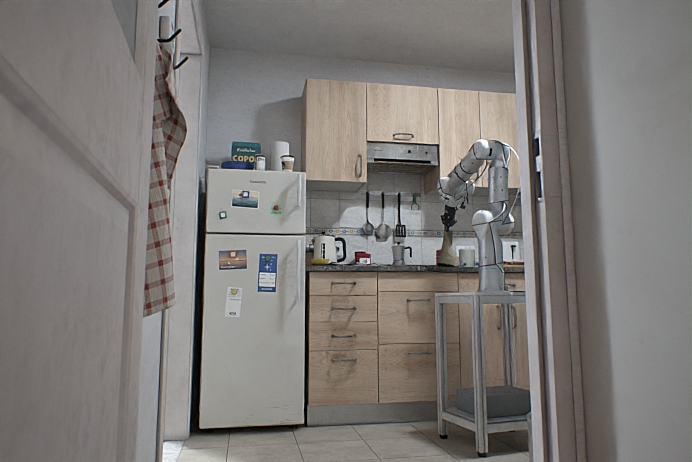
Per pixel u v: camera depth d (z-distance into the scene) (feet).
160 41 4.789
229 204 9.687
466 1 10.307
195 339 10.243
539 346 3.720
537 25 3.926
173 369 8.985
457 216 12.742
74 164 1.779
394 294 10.256
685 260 2.781
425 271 10.369
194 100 9.662
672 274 2.864
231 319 9.424
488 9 10.593
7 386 1.221
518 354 10.572
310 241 11.990
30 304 1.350
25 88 1.259
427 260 12.452
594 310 3.496
